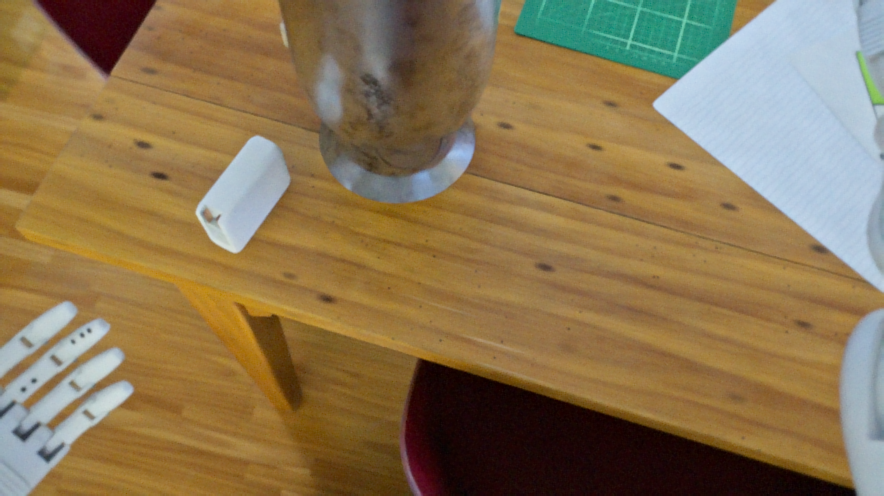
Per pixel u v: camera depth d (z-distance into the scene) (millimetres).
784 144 718
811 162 710
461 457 876
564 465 883
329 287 638
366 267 648
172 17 764
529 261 655
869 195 695
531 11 779
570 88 740
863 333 327
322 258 650
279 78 734
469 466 874
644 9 785
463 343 620
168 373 1372
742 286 651
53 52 1687
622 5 787
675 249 665
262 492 1285
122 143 696
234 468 1302
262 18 767
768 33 779
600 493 870
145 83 727
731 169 703
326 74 518
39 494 1273
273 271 643
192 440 1320
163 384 1362
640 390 607
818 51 769
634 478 880
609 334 628
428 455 712
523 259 656
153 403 1347
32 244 1477
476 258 655
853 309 645
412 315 630
